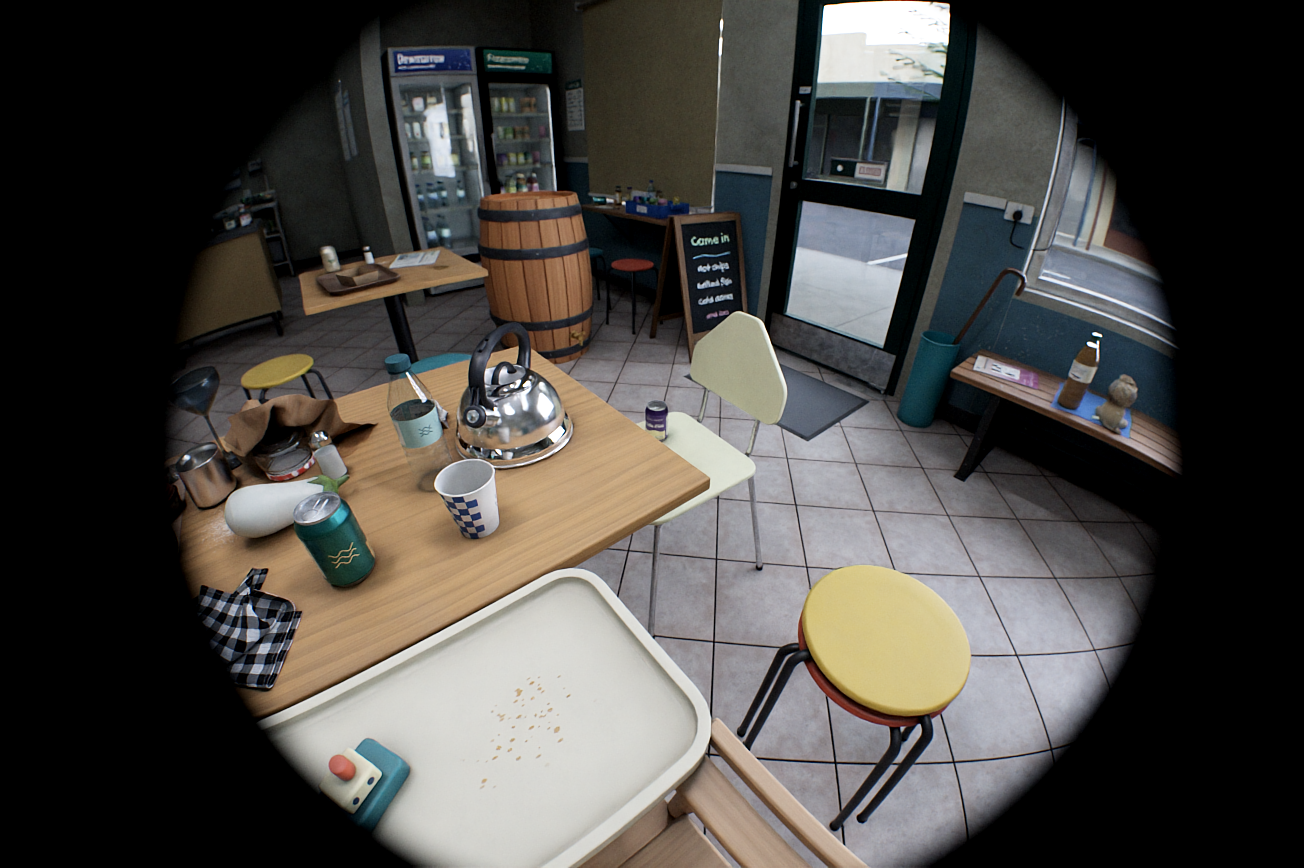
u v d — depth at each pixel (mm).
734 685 1140
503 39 3757
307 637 453
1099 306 1625
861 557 1510
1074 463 1834
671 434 1327
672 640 1249
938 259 2035
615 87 3268
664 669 422
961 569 1457
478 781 341
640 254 3802
